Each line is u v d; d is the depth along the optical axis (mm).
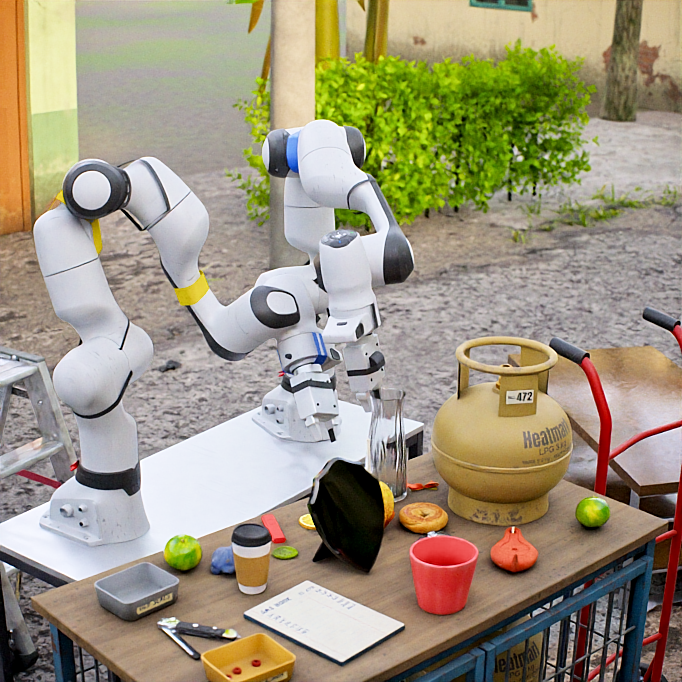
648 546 2349
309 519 2349
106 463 2400
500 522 2341
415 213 8244
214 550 2237
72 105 8401
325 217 2799
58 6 8124
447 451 2319
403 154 8244
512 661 2402
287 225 2817
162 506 2596
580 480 4441
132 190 2313
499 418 2281
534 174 9205
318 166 2518
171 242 2352
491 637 2409
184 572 2158
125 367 2363
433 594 2018
